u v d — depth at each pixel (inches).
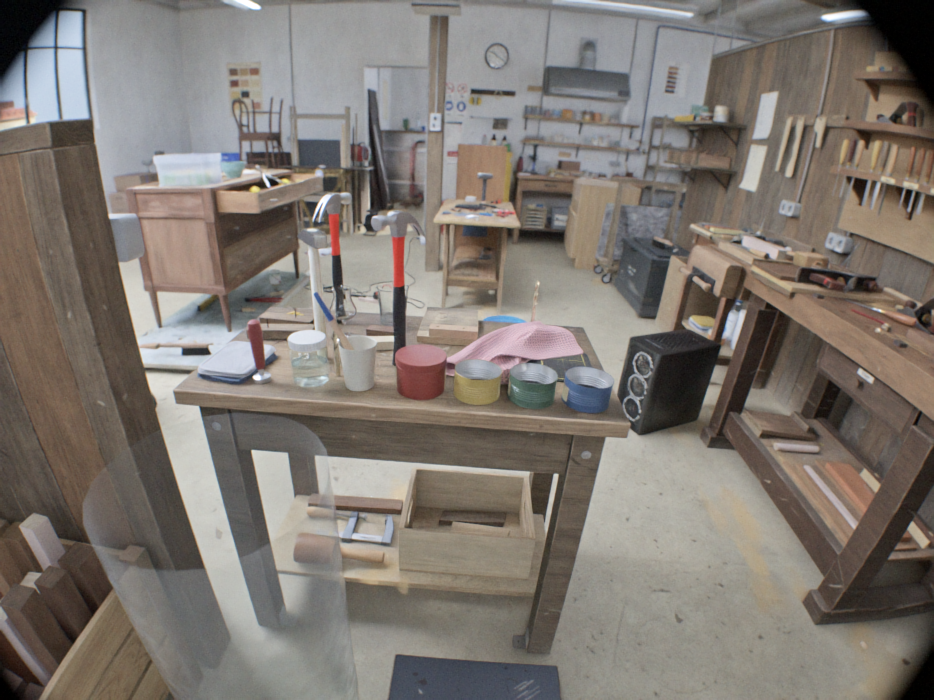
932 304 52.25
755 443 74.59
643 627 53.62
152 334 114.10
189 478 72.45
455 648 50.65
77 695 27.53
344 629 51.87
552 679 41.98
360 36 222.71
